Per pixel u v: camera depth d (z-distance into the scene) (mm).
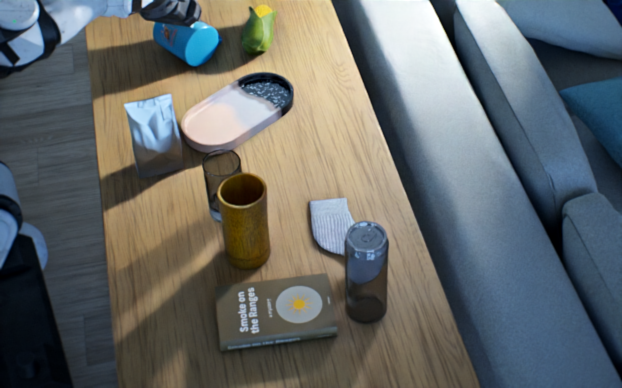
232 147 1977
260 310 1674
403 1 2251
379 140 1993
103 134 2015
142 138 1868
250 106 2054
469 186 1845
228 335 1639
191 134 1997
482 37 2092
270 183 1913
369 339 1658
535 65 2043
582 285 1708
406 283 1739
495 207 1807
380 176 1922
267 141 1995
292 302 1684
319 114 2049
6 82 3322
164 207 1873
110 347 2575
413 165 1941
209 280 1749
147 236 1823
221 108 2050
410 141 1961
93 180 2997
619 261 1658
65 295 2695
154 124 1867
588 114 2341
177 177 1927
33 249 2569
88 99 3256
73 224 2874
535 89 1959
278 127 2023
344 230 1821
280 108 2030
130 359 1636
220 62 2171
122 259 1785
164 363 1630
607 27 2608
